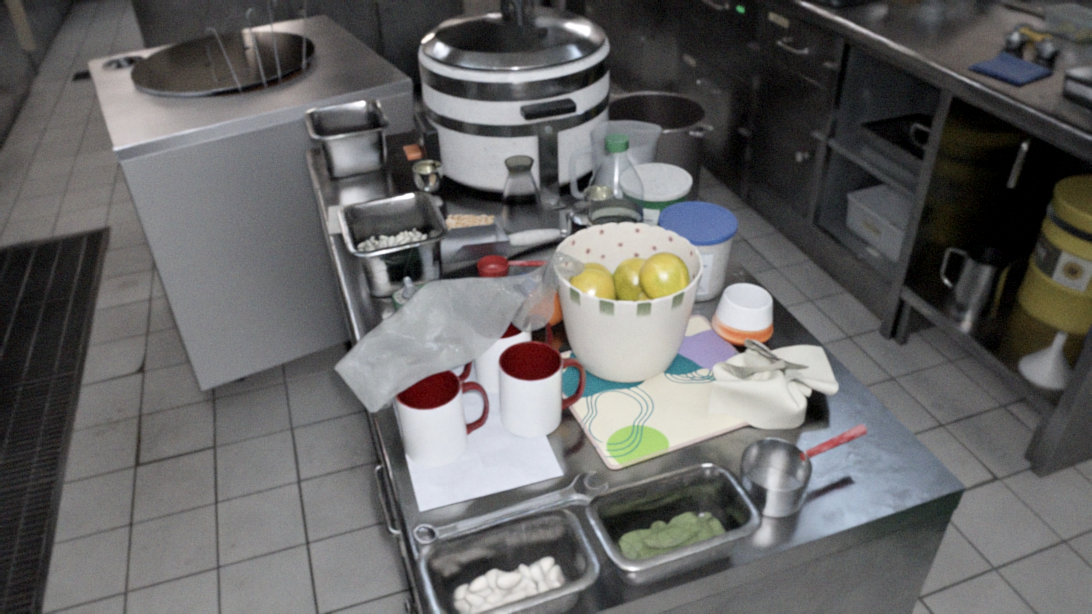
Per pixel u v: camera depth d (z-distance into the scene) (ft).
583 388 3.524
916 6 8.369
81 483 7.299
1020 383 6.945
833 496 3.139
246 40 8.150
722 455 3.339
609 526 2.949
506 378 3.316
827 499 3.128
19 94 15.158
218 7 14.455
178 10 14.265
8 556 6.690
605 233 3.853
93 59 17.386
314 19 8.811
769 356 3.361
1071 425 6.596
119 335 9.127
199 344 7.407
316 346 8.067
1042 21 7.883
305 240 7.429
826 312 9.003
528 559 2.903
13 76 14.506
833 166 9.043
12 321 9.476
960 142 7.333
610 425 3.489
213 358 7.552
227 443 7.668
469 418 3.567
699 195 11.305
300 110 6.797
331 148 5.380
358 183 5.462
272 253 7.327
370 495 7.086
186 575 6.458
